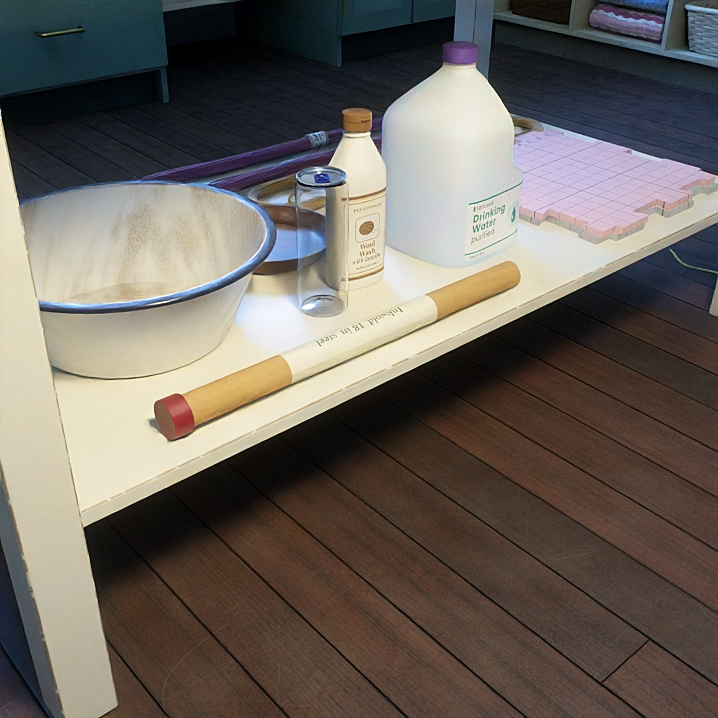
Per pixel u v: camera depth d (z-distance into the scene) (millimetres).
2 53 2112
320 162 1413
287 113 2396
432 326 999
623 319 1464
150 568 982
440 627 916
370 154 997
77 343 854
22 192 1901
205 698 841
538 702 841
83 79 2267
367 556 1001
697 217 1270
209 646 893
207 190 1042
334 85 2635
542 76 2744
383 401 1258
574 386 1296
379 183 1016
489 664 877
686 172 1366
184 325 867
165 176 1337
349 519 1051
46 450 662
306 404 869
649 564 995
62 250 1030
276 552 1005
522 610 936
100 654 787
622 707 837
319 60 2864
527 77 2735
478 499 1084
